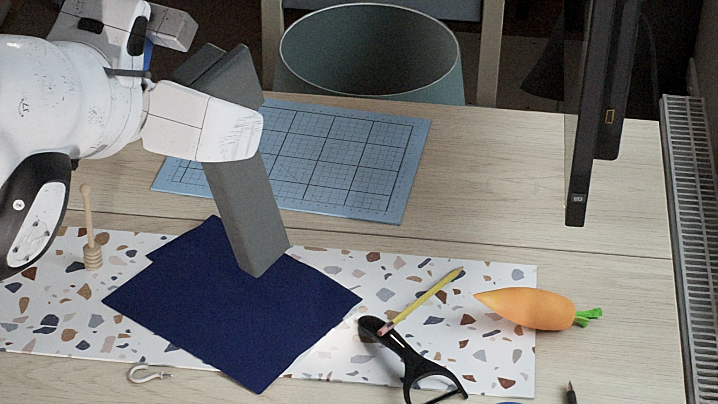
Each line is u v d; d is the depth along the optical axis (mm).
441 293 1573
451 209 1697
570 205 1486
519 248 1642
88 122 1045
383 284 1583
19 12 3520
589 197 1721
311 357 1489
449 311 1550
